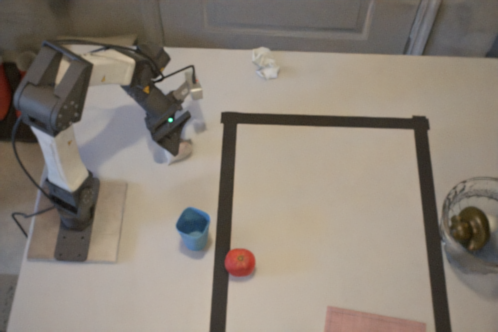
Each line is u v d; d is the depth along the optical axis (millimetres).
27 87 1106
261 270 1393
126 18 2386
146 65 1320
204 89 1634
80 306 1346
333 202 1478
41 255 1385
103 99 1614
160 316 1338
